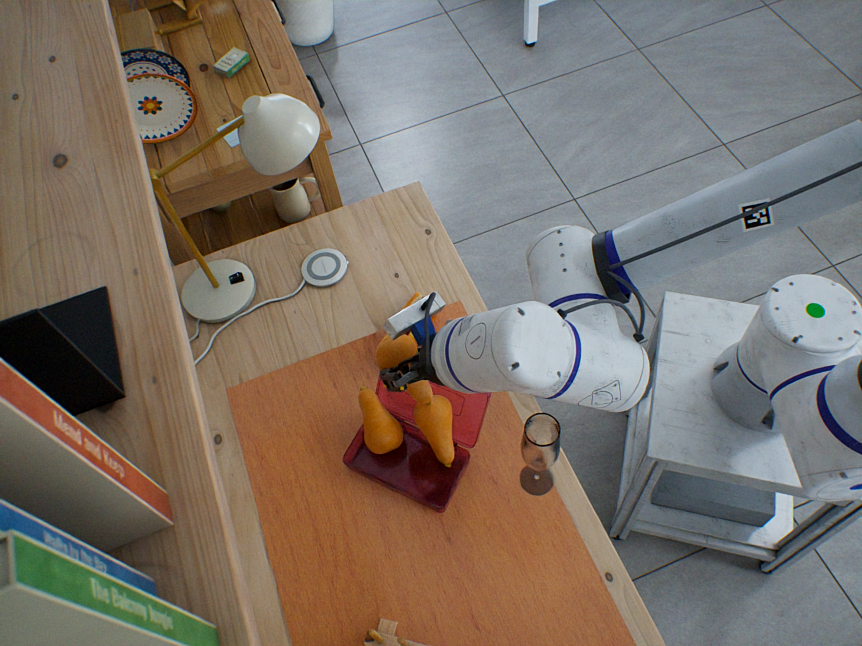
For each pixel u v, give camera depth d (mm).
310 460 1263
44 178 724
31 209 702
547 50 2919
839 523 1411
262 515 1218
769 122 2601
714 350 1475
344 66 2976
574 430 2035
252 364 1380
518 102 2771
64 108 780
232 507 1231
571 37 2949
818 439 1083
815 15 2891
